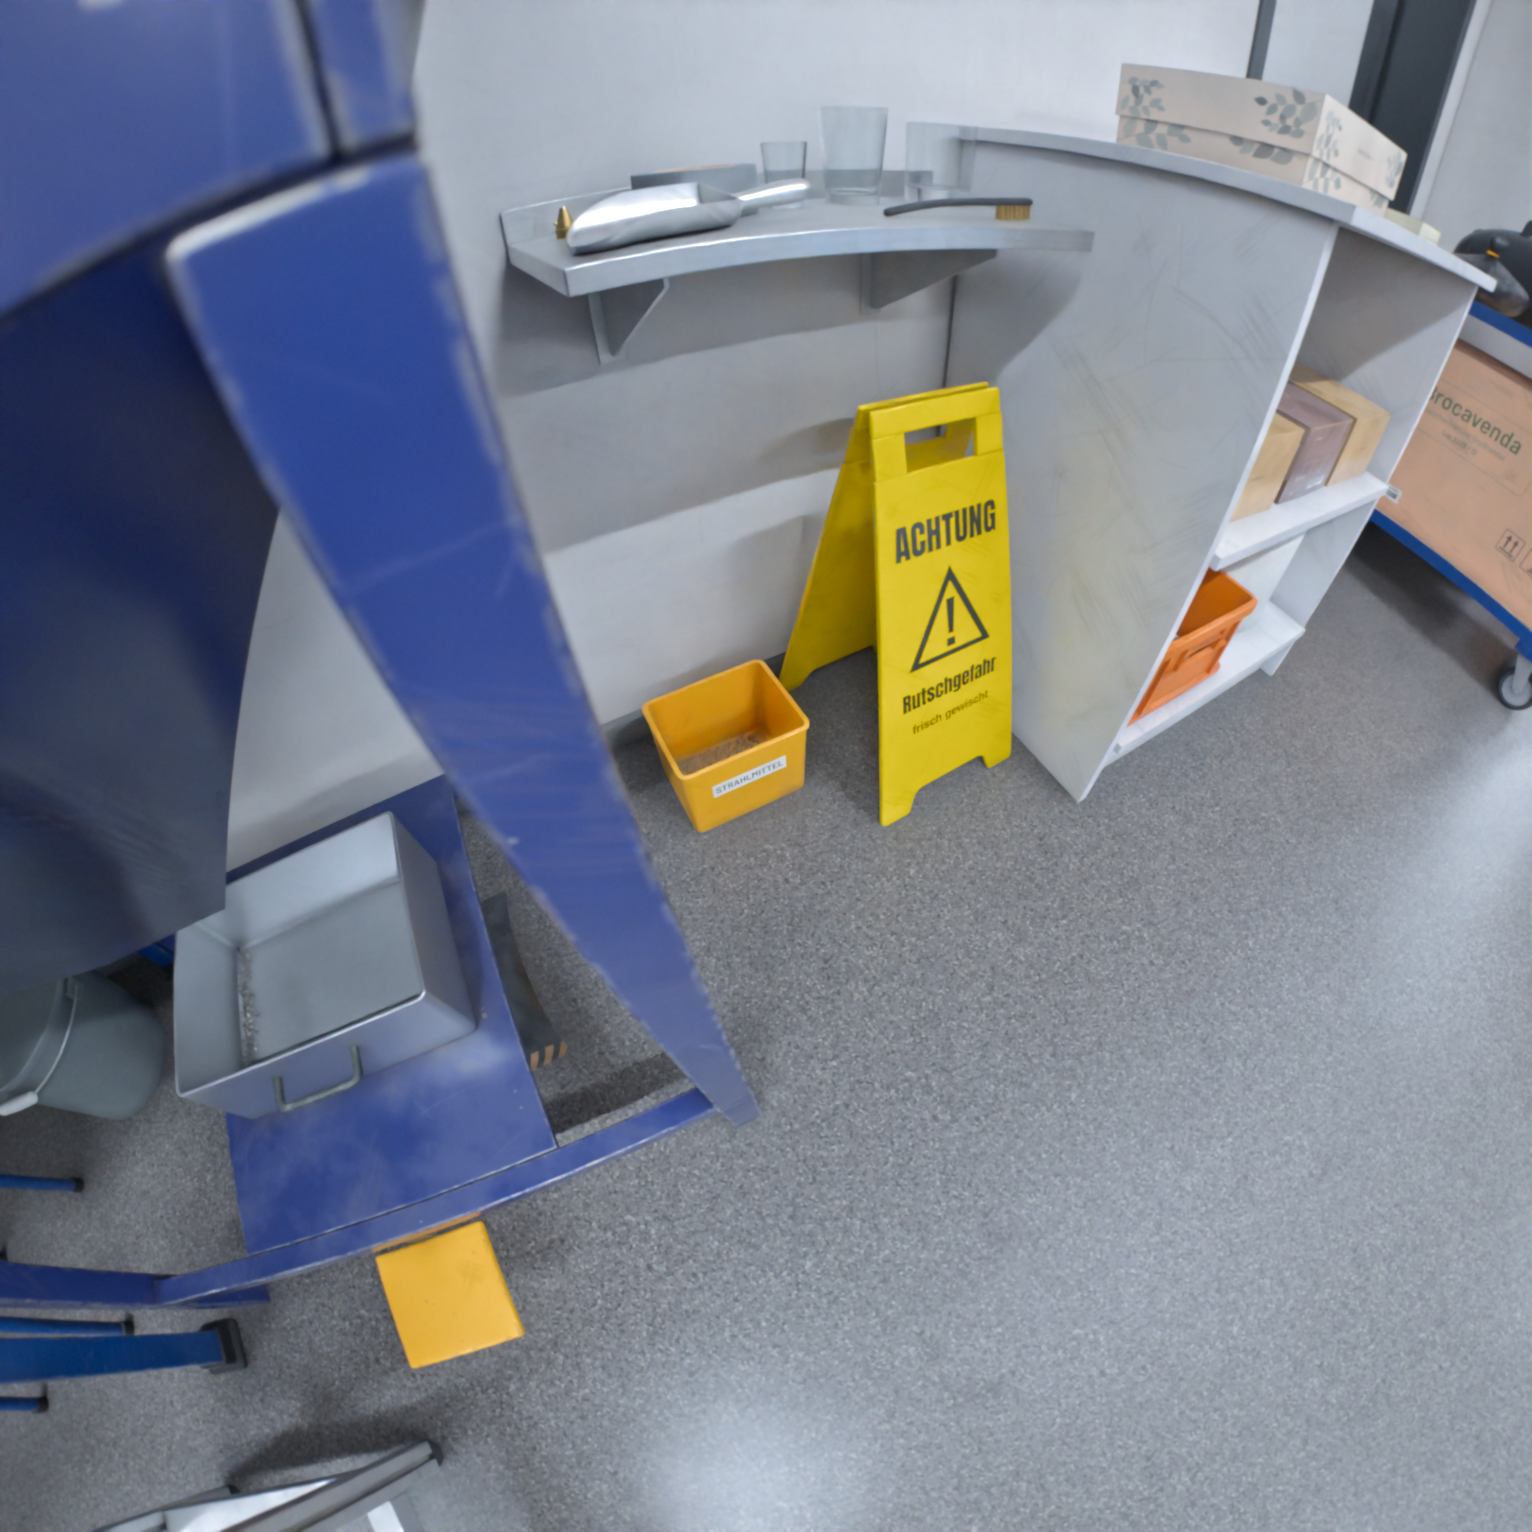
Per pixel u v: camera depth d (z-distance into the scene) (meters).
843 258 0.684
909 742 0.933
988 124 0.597
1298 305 0.398
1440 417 1.012
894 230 0.434
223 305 0.058
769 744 0.917
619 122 0.468
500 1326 0.477
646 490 0.815
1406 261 0.573
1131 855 0.952
